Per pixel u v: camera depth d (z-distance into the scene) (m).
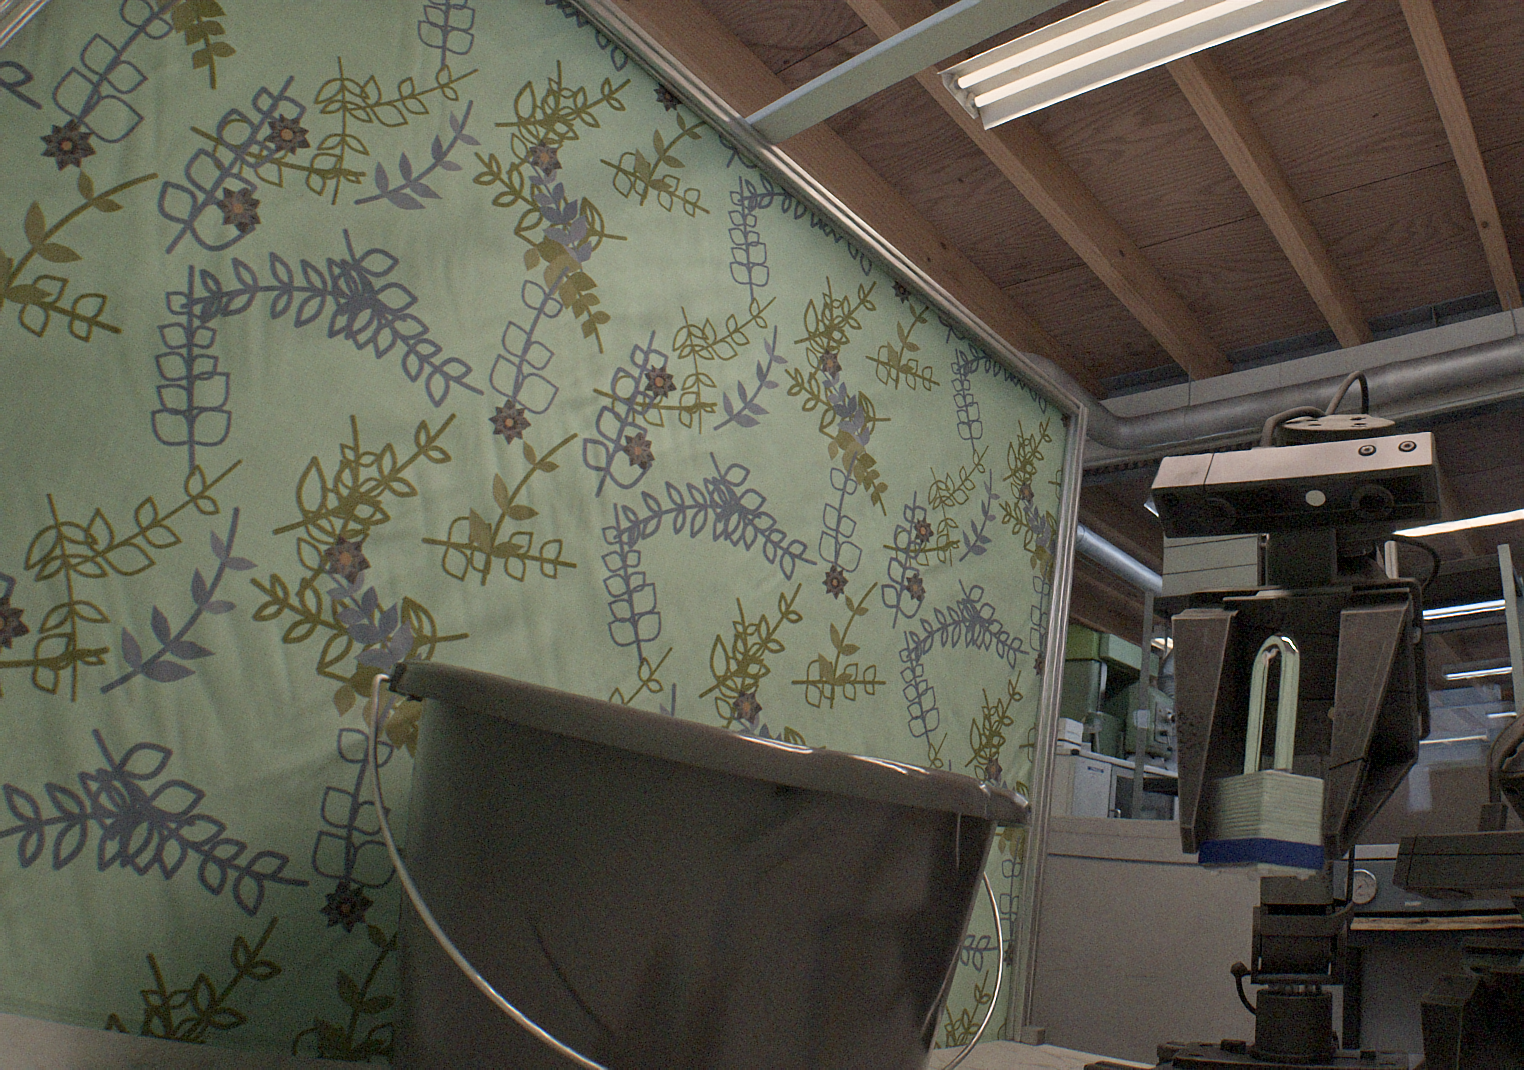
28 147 0.306
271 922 0.318
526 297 0.589
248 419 0.397
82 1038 0.209
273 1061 0.279
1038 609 1.037
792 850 0.295
